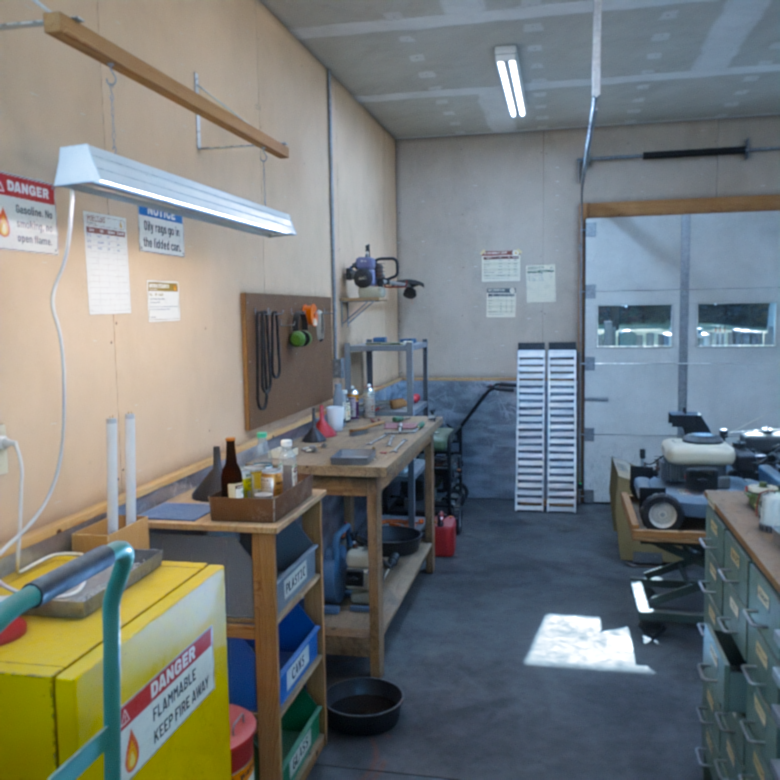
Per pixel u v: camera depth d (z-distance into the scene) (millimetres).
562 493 5846
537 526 5474
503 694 3090
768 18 3741
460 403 6273
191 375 2805
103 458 2269
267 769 2304
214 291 2988
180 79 2717
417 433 3918
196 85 2826
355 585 3423
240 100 3222
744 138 5688
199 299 2864
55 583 930
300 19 3645
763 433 4686
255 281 3387
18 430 1914
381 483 3223
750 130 5675
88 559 1002
